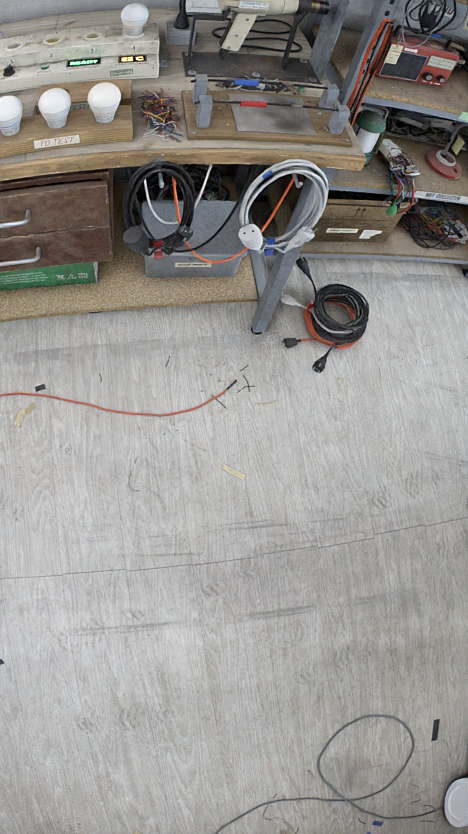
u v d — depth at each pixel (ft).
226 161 2.911
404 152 4.601
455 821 3.851
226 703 4.436
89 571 4.667
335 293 5.744
